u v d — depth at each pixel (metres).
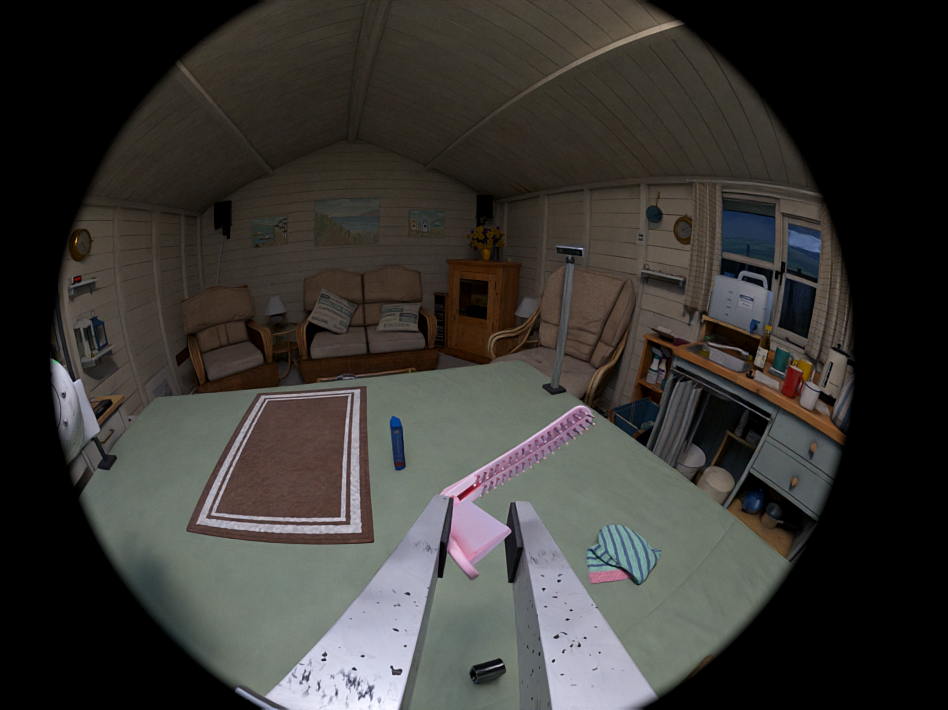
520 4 0.547
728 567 0.259
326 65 1.060
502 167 2.370
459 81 1.269
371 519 0.459
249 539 0.361
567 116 1.268
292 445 0.630
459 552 0.095
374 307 2.891
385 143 2.581
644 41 0.457
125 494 0.319
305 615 0.264
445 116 1.758
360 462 0.603
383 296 2.858
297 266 2.857
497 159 2.241
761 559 0.231
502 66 1.024
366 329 2.834
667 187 1.365
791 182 0.537
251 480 0.497
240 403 0.786
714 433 1.232
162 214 1.489
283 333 2.526
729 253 1.075
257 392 0.864
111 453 0.402
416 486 0.552
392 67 1.229
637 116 0.967
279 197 2.520
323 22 0.648
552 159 1.866
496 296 2.843
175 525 0.324
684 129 0.838
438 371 1.088
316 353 2.307
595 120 1.183
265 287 2.792
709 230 1.088
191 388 2.162
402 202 3.023
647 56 0.550
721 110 0.556
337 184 2.704
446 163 2.721
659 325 1.658
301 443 0.642
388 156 2.774
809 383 0.485
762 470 0.622
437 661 0.227
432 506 0.111
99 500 0.254
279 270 2.794
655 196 1.475
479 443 0.693
